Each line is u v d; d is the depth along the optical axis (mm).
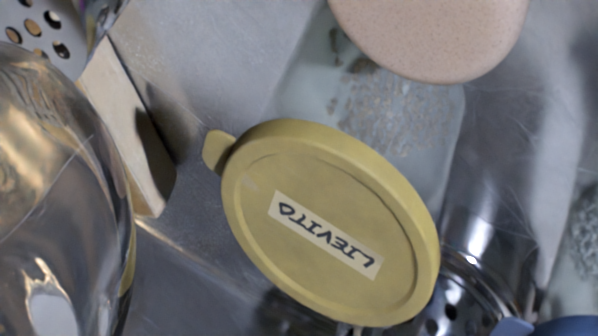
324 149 467
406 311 517
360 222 492
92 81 615
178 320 718
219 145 508
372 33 414
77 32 419
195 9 579
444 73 411
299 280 542
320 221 503
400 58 416
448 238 580
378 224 487
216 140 507
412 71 418
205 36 589
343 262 517
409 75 420
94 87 616
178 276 731
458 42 399
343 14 414
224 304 730
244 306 733
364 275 516
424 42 406
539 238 580
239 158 496
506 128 539
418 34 404
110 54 626
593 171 533
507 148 548
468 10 387
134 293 719
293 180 493
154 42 610
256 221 525
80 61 430
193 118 639
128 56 628
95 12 423
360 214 488
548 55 499
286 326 733
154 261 731
